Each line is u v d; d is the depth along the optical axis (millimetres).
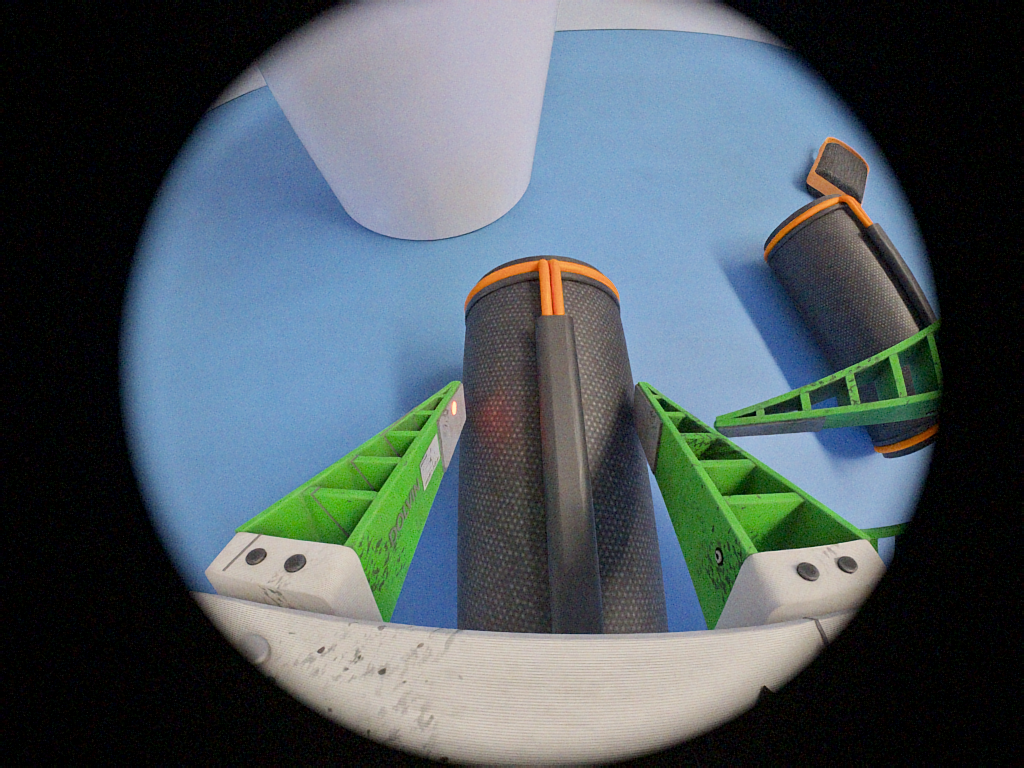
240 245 331
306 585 60
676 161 403
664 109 446
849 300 252
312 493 86
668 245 351
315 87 190
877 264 241
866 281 243
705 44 548
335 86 188
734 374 300
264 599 61
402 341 298
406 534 97
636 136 417
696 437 110
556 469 125
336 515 88
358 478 102
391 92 196
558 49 497
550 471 125
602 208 366
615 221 360
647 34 542
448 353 296
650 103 449
